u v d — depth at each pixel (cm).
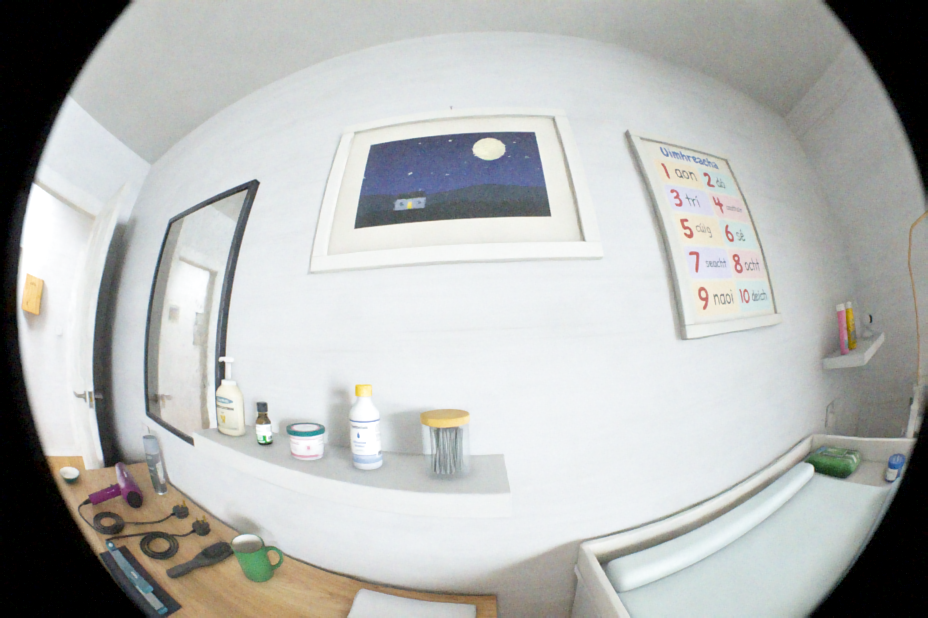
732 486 35.6
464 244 48.7
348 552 36.9
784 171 55.8
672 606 14.1
